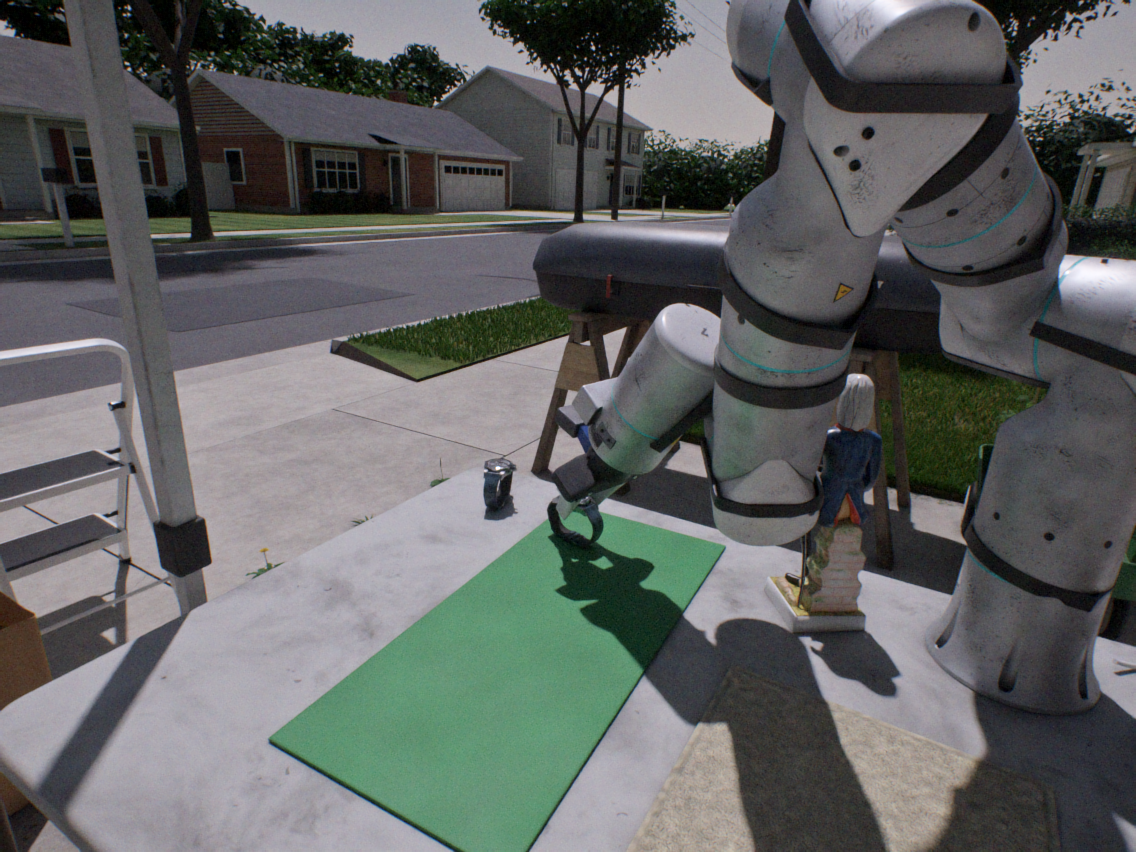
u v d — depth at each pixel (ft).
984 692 2.233
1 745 1.923
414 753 1.920
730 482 2.088
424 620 2.507
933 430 11.772
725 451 2.023
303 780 1.839
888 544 7.584
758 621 2.588
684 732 2.044
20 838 4.265
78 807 1.741
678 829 1.717
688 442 11.427
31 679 4.350
